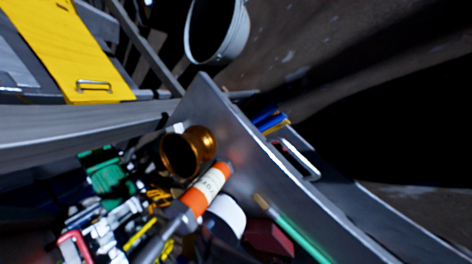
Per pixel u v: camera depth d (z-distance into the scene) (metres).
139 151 2.625
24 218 0.584
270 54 0.775
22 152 0.247
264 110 0.671
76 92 0.461
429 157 0.642
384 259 0.222
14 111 0.252
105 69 0.603
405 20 0.576
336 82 0.676
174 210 0.189
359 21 0.613
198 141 0.253
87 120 0.313
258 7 0.757
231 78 0.944
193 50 0.819
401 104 0.622
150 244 0.158
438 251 0.598
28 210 0.646
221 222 0.379
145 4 0.762
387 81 0.619
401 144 0.656
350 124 0.697
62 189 2.278
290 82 0.760
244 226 0.329
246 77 0.882
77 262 0.889
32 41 0.480
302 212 0.255
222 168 0.291
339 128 0.719
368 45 0.615
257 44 0.797
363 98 0.655
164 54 1.276
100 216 1.169
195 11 0.705
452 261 0.594
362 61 0.630
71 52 0.546
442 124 0.598
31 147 0.247
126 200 0.960
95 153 0.939
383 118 0.650
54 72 0.459
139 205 3.424
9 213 0.521
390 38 0.594
